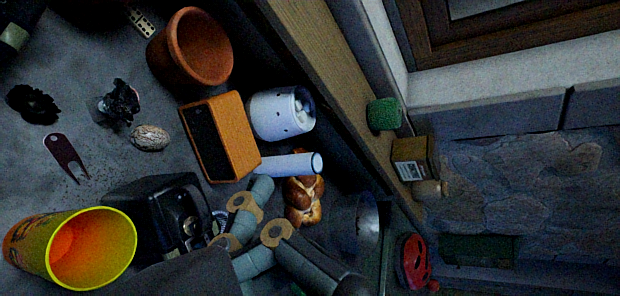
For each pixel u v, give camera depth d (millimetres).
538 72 761
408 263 1318
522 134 869
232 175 550
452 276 3031
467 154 1015
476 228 1614
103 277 324
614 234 1368
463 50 841
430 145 834
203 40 536
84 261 362
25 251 303
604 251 1574
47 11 395
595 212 1213
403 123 918
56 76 397
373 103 728
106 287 427
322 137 917
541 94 731
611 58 698
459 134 920
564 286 2614
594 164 935
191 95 577
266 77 722
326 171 1018
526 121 817
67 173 397
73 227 392
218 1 558
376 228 1118
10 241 331
